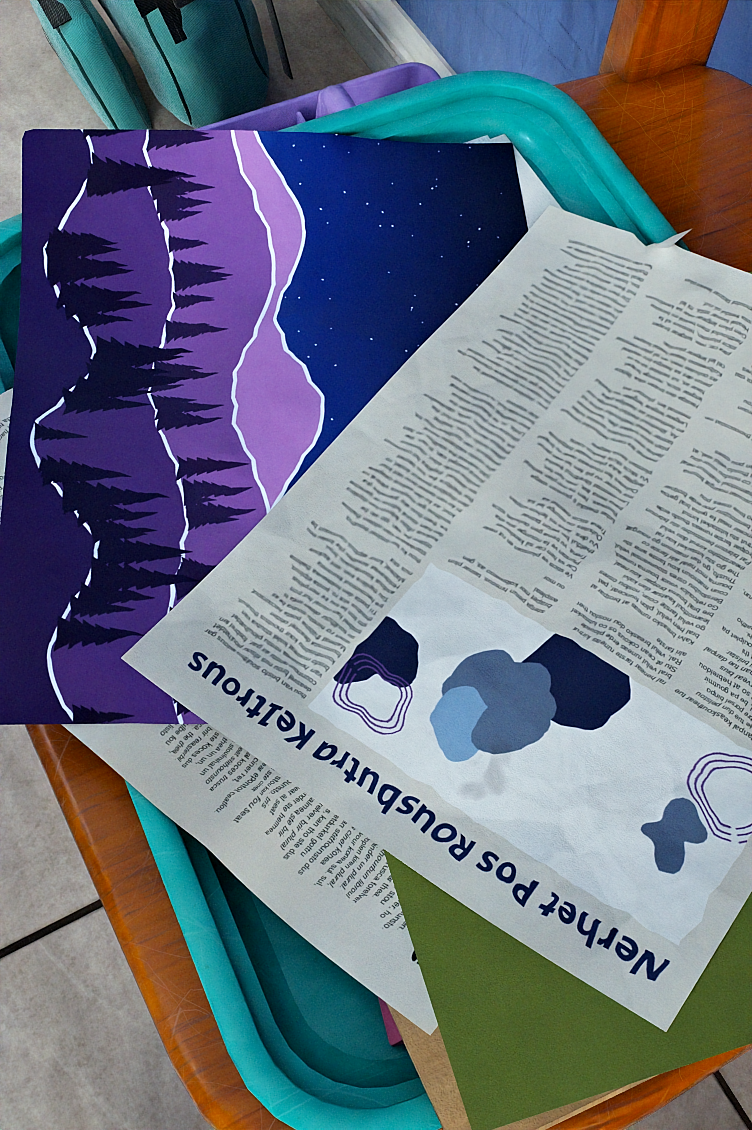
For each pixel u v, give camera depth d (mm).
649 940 420
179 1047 429
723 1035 399
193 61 1159
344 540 508
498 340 556
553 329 558
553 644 480
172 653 477
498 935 425
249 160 594
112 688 465
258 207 590
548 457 525
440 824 447
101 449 523
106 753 452
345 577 500
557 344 554
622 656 477
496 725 465
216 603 491
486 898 432
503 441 530
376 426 534
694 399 533
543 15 1010
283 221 590
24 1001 880
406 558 503
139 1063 860
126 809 467
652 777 454
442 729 464
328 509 515
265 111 1134
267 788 451
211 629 484
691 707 468
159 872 456
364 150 606
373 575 500
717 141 629
